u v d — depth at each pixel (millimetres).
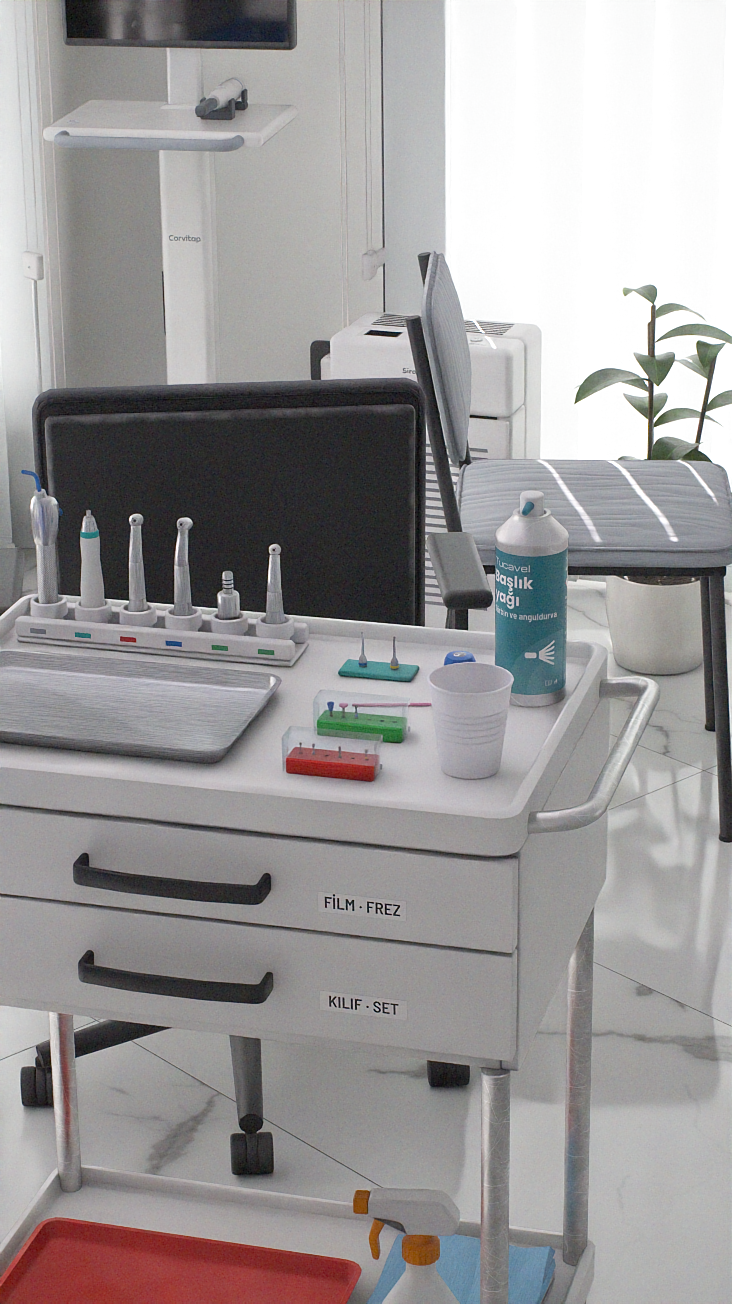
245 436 3069
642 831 4314
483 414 4840
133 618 2659
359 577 3153
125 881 2346
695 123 4939
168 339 5047
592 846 2619
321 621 2686
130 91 5316
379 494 3111
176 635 2641
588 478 4388
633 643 4890
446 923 2316
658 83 4939
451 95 5049
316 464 3089
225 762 2418
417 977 2341
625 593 4862
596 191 5035
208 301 5008
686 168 4973
